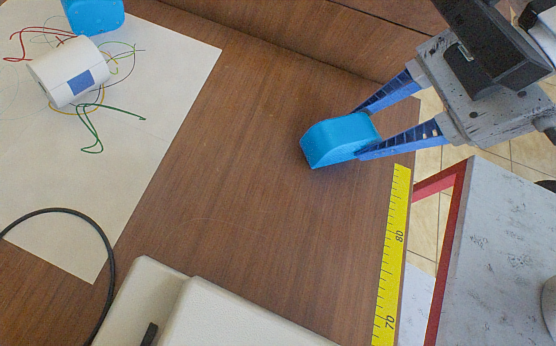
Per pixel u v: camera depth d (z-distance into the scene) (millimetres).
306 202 399
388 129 463
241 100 467
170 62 490
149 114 441
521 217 510
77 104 440
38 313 318
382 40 450
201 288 201
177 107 451
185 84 472
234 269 354
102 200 378
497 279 459
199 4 531
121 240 358
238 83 481
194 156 416
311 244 374
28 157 396
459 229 498
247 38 529
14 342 305
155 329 211
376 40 454
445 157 1399
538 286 459
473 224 497
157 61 489
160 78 473
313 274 358
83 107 438
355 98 486
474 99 298
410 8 401
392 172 430
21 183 380
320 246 374
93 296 330
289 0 459
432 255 1185
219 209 385
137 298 222
